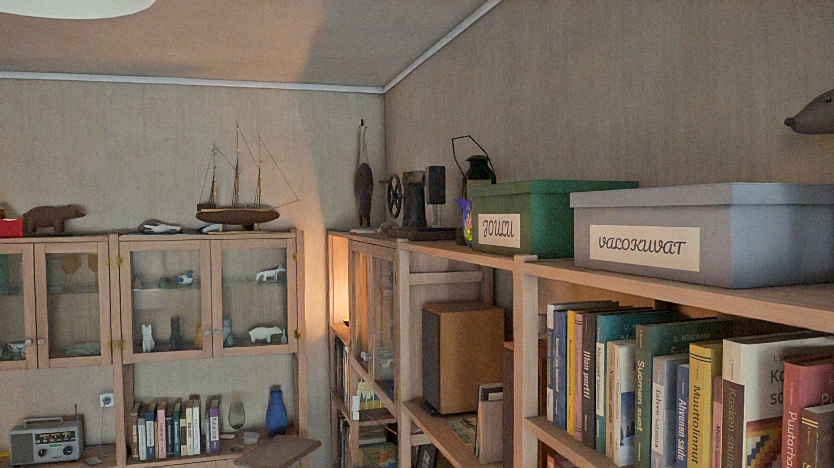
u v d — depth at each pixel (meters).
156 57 2.662
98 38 2.354
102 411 2.915
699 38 1.111
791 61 0.924
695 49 1.122
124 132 3.008
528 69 1.760
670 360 0.797
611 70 1.376
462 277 1.978
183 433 2.862
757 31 0.984
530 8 1.740
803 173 0.909
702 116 1.110
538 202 1.166
